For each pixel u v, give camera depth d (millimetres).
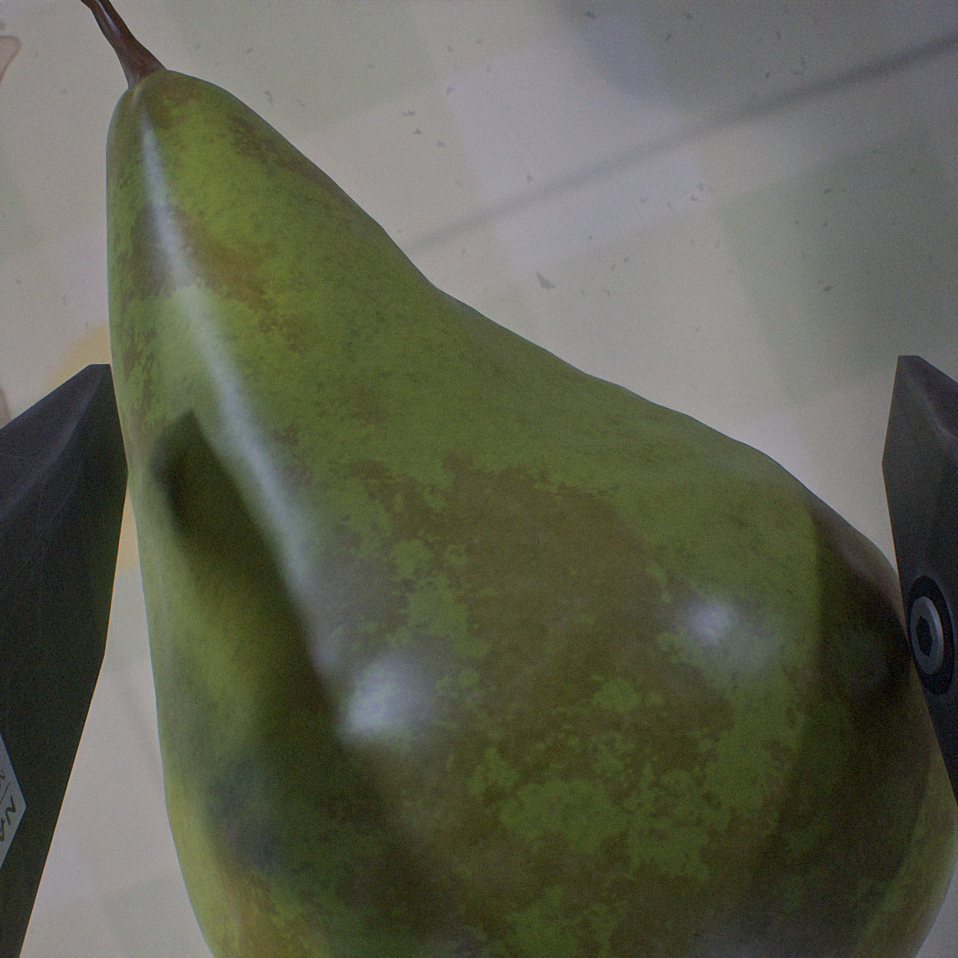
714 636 111
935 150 344
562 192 347
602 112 345
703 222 347
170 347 131
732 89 344
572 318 350
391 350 128
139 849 367
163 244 133
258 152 137
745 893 110
